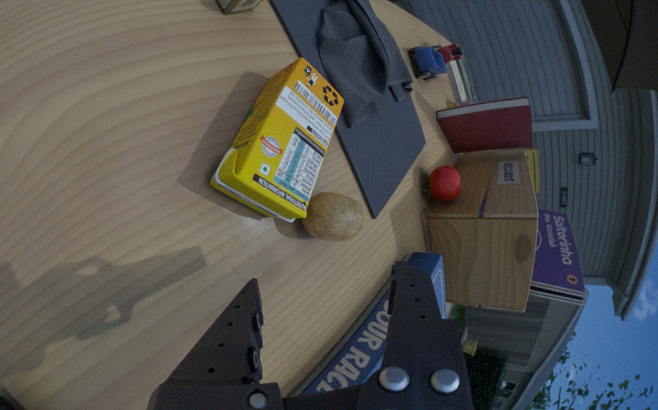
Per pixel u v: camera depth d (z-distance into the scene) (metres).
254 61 0.168
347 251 0.247
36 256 0.067
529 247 0.272
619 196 1.538
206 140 0.145
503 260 0.310
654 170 0.814
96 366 0.083
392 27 0.355
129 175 0.111
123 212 0.108
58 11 0.050
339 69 0.231
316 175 0.159
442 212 0.358
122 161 0.107
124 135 0.107
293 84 0.144
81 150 0.088
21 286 0.056
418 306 0.072
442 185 0.353
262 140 0.129
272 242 0.183
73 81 0.077
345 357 0.212
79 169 0.088
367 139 0.268
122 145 0.106
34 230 0.067
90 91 0.087
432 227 0.377
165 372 0.116
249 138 0.135
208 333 0.063
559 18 1.320
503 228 0.293
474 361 4.175
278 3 0.175
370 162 0.271
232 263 0.159
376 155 0.280
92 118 0.091
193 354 0.054
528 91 2.192
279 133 0.138
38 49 0.050
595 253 2.026
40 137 0.067
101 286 0.096
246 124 0.154
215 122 0.149
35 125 0.063
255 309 0.080
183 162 0.135
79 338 0.080
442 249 0.381
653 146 0.767
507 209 0.290
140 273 0.114
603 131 1.488
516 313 3.589
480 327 4.325
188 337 0.132
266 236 0.179
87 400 0.071
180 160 0.133
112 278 0.101
